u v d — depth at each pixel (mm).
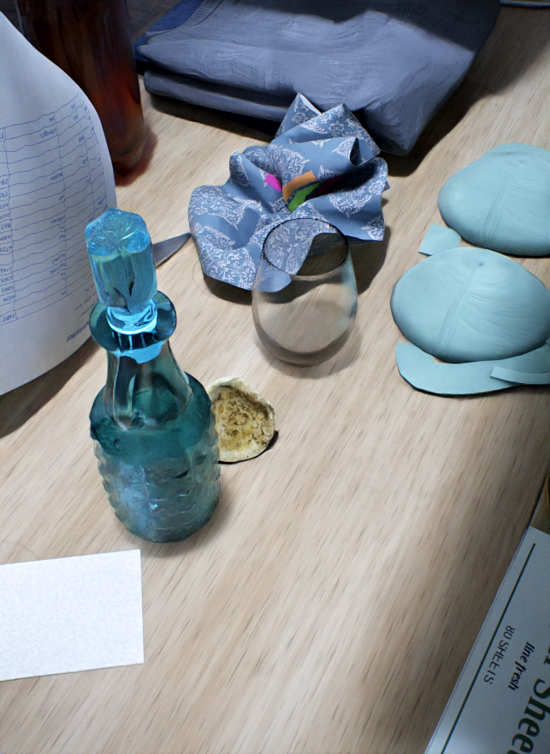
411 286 730
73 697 547
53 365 677
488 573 595
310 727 533
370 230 769
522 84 960
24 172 570
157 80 902
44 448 666
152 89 912
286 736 530
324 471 649
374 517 624
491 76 970
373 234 768
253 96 862
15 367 641
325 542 612
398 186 854
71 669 556
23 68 542
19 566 602
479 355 700
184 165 880
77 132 618
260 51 843
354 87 810
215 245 758
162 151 895
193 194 826
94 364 717
